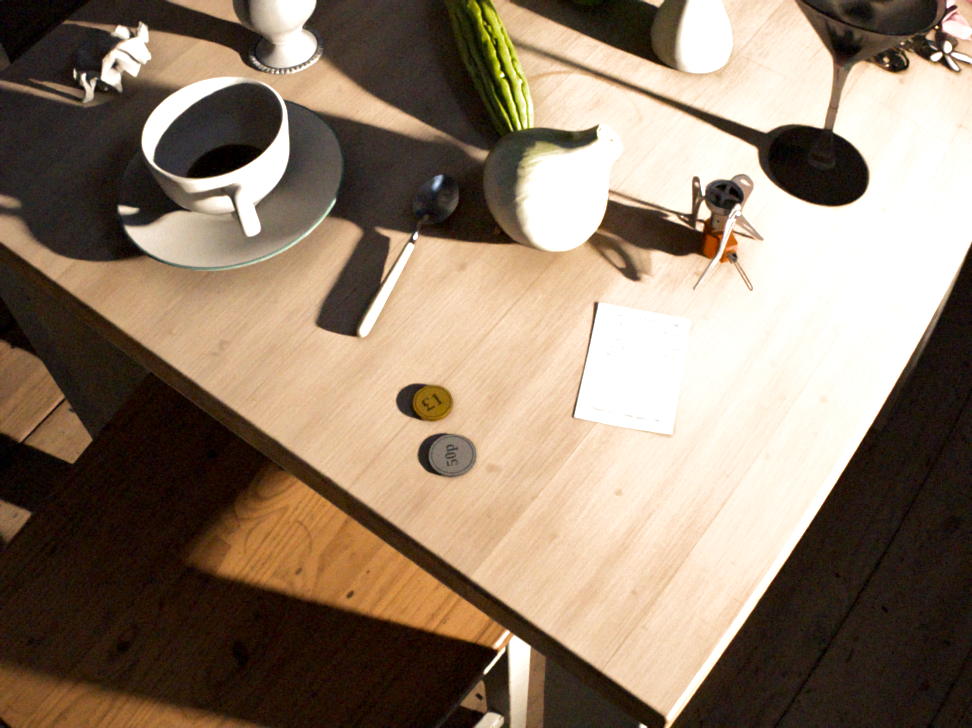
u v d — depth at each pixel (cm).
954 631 128.1
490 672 106.2
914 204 68.9
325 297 70.9
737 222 68.0
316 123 75.8
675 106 75.2
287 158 71.6
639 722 64.7
